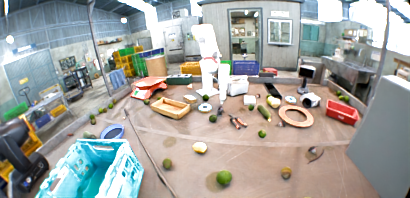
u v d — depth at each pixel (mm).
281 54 3738
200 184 443
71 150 378
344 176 276
